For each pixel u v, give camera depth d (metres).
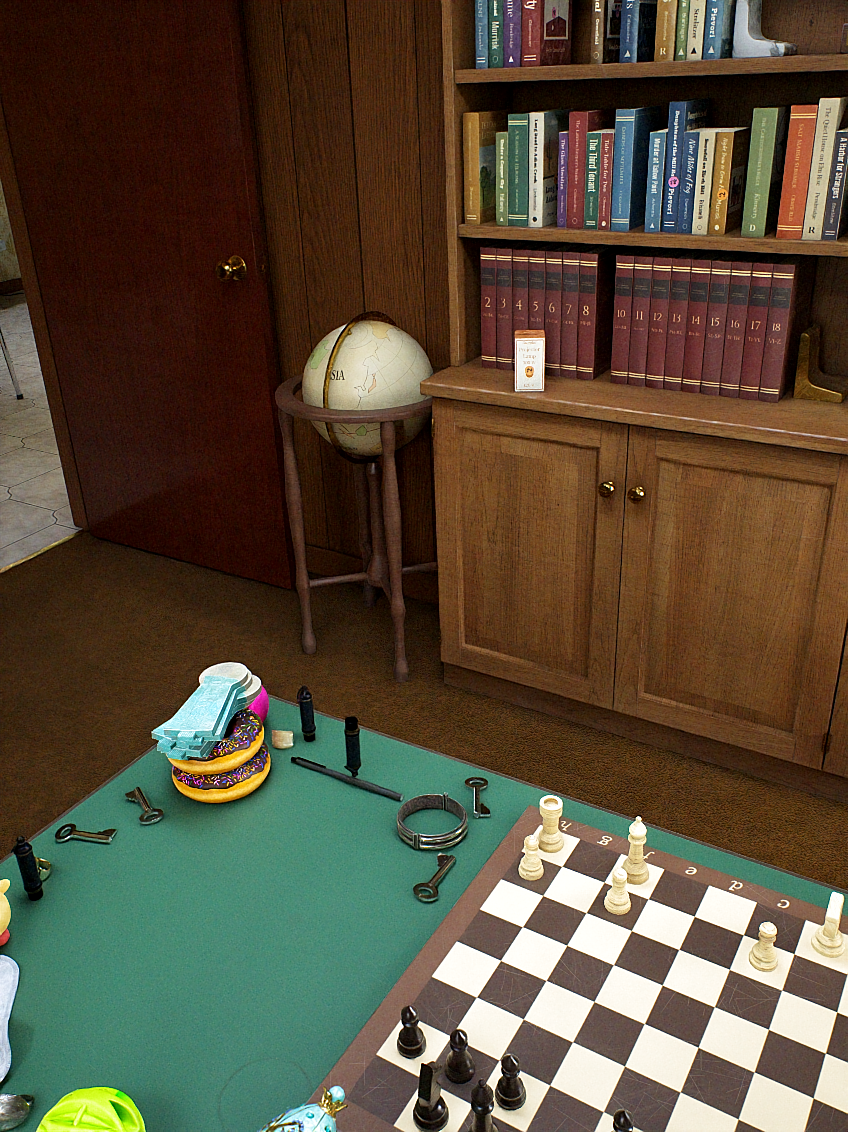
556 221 2.065
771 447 1.806
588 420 1.976
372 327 2.304
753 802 2.069
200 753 0.989
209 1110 0.738
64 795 2.179
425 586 2.868
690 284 1.897
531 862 0.909
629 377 2.035
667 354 1.974
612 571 2.087
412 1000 0.801
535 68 1.872
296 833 1.002
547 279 2.042
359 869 0.953
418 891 0.918
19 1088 0.761
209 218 2.570
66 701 2.508
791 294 1.812
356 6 2.285
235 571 3.070
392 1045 0.765
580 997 0.797
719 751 2.165
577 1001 0.793
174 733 0.985
